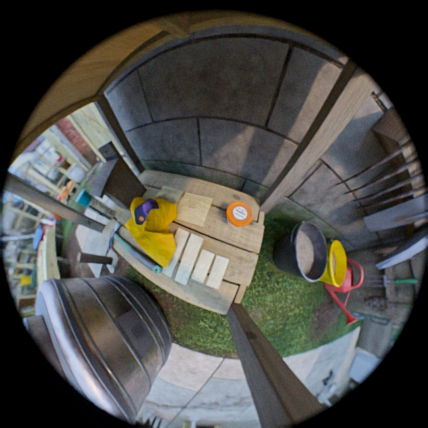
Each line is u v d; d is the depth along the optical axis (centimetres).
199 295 24.0
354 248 26.8
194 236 27.7
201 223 31.3
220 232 31.5
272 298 39.0
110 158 17.3
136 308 20.9
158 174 41.7
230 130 21.3
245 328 11.7
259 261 47.0
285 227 54.9
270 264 46.3
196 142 28.8
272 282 42.1
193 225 32.0
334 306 25.6
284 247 37.1
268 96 8.3
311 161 11.9
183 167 43.8
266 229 54.1
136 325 15.0
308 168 13.7
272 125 15.0
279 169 26.6
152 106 14.4
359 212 13.4
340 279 22.1
